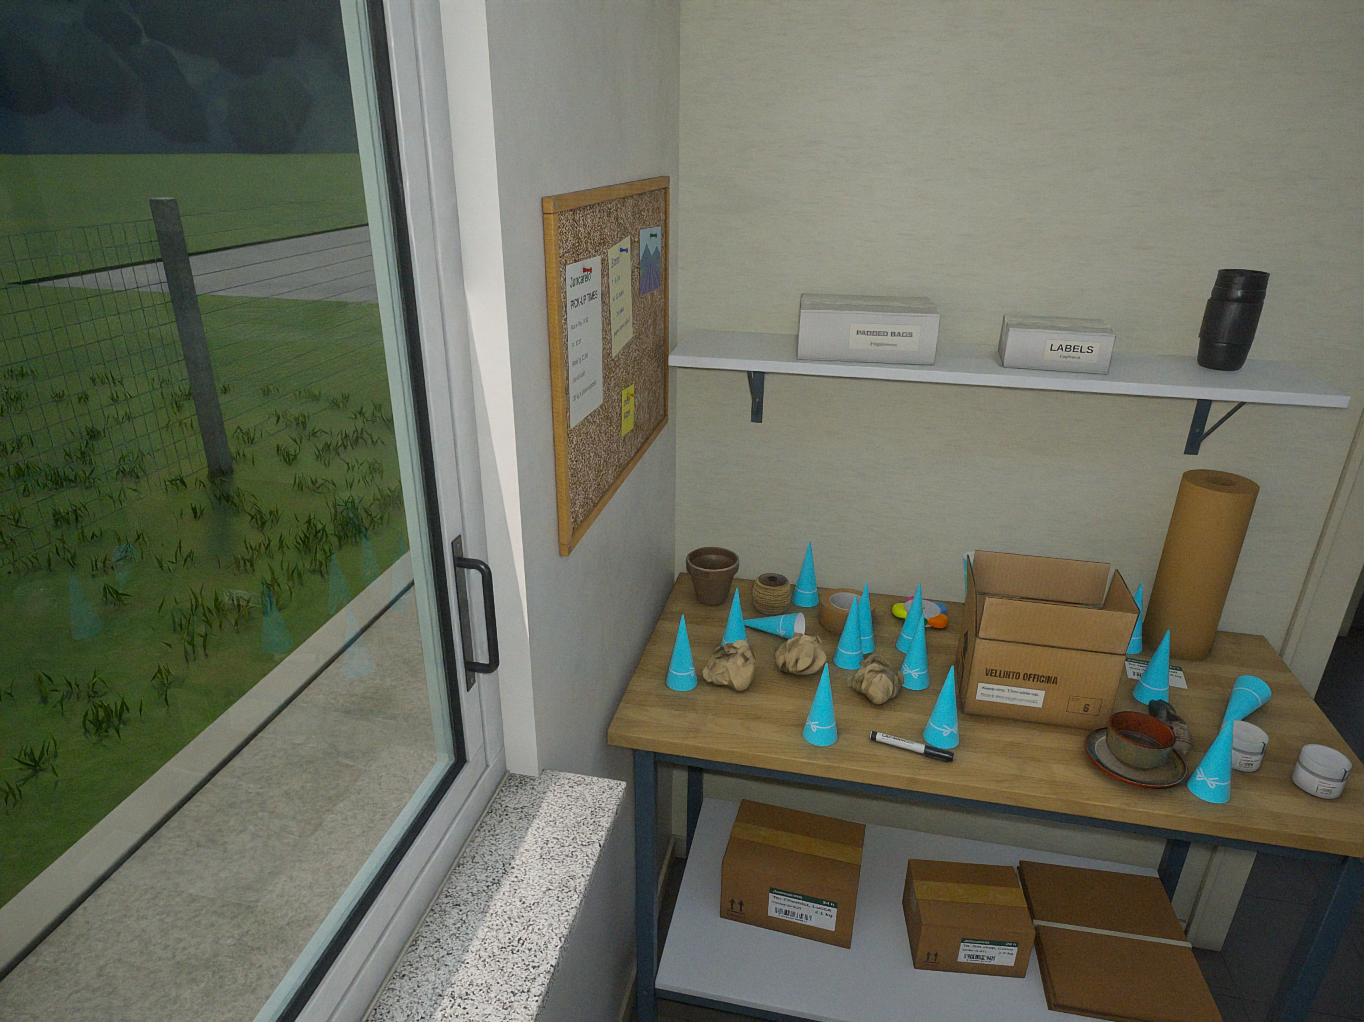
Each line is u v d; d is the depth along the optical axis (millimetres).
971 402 1723
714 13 1551
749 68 1573
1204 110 1453
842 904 1755
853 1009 1675
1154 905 1864
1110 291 1592
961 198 1583
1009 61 1484
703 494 1926
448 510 944
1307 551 1699
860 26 1511
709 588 1826
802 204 1645
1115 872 1947
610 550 1437
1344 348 1547
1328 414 1595
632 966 1966
